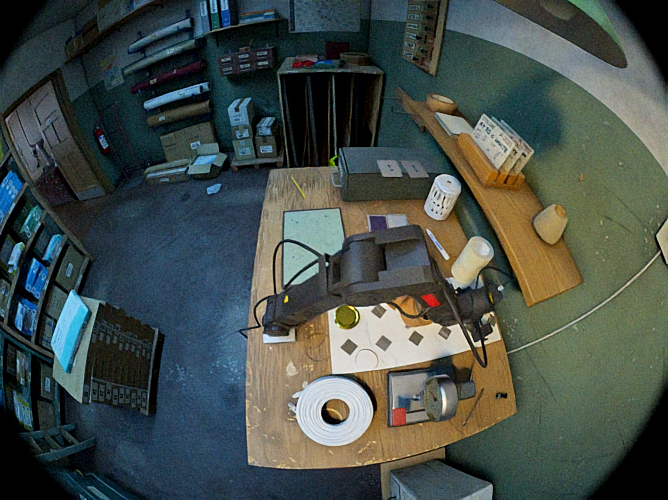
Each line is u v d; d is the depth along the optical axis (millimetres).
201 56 1671
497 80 477
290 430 410
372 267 280
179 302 1484
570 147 292
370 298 280
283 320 424
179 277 1613
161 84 1785
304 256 705
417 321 514
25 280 632
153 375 1065
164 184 2343
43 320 767
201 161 2307
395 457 361
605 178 208
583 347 243
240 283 1613
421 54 864
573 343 277
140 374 959
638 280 122
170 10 1117
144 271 1621
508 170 409
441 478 445
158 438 822
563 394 252
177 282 1585
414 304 523
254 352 529
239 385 1173
